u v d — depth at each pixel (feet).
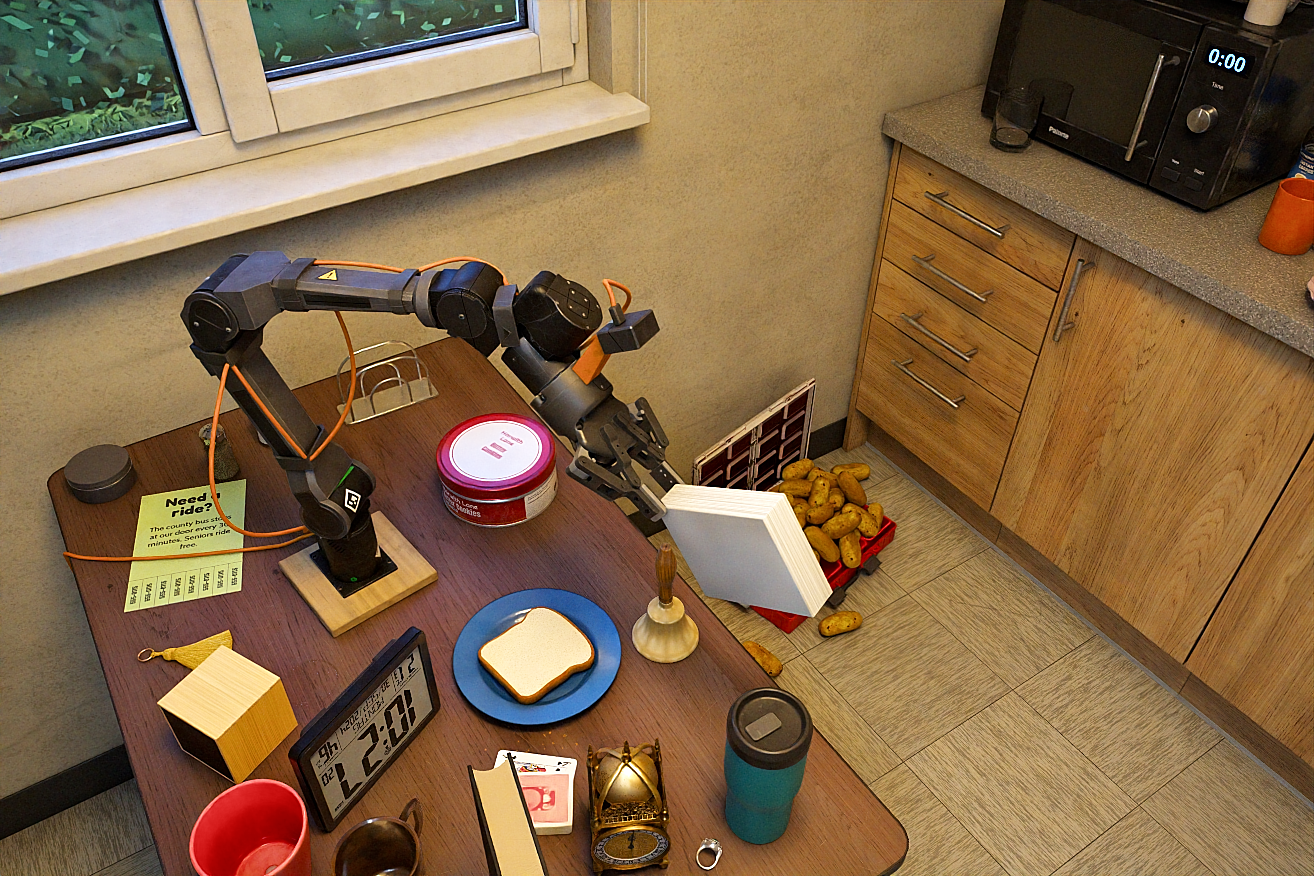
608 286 3.031
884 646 7.110
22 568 5.105
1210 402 5.569
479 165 4.989
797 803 3.571
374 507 4.667
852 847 3.451
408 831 3.165
